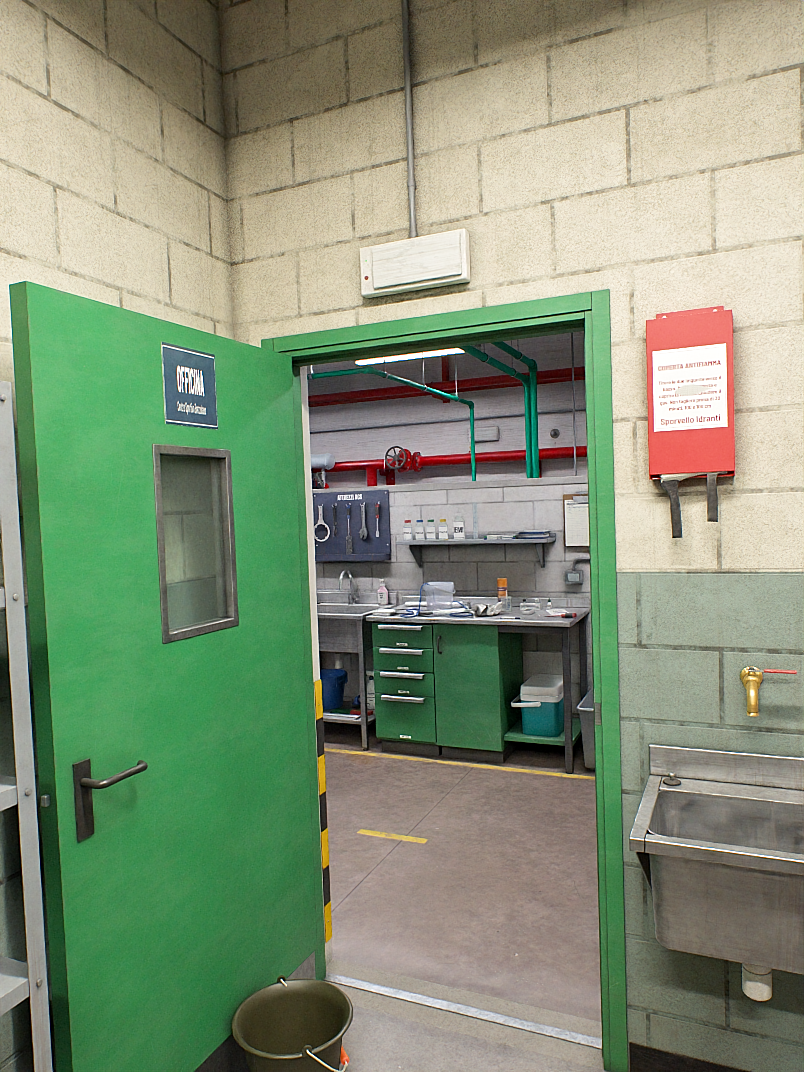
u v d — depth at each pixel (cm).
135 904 177.9
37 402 155.8
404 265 218.9
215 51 243.1
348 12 226.9
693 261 193.0
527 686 465.0
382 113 224.4
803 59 180.8
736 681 194.6
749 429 190.0
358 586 554.4
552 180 205.9
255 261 244.9
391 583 549.5
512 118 209.2
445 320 219.7
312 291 237.2
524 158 208.5
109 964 170.8
